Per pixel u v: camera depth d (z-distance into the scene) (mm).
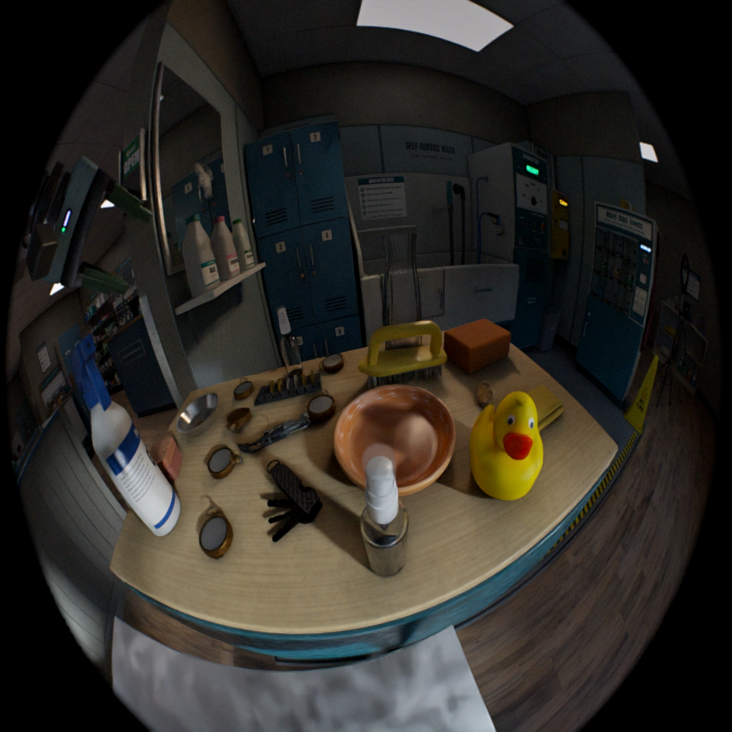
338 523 209
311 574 168
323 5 454
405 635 253
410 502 218
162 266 388
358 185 1716
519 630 473
